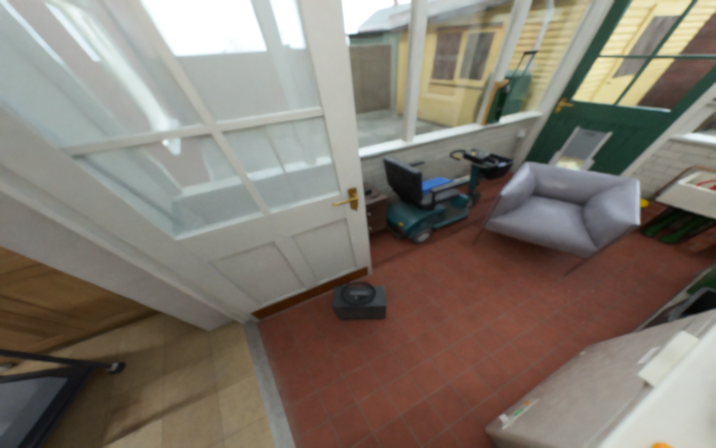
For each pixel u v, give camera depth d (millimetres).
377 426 1122
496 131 2399
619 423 548
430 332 1468
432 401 1189
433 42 4031
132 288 1036
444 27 3785
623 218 1319
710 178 1771
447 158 2354
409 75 1594
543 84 3086
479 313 1552
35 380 1099
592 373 926
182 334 1536
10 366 1408
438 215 1996
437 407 1168
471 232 2196
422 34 1416
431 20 3739
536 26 2855
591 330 1430
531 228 1627
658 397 574
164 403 1237
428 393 1216
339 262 1516
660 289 1628
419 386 1243
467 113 4196
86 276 901
